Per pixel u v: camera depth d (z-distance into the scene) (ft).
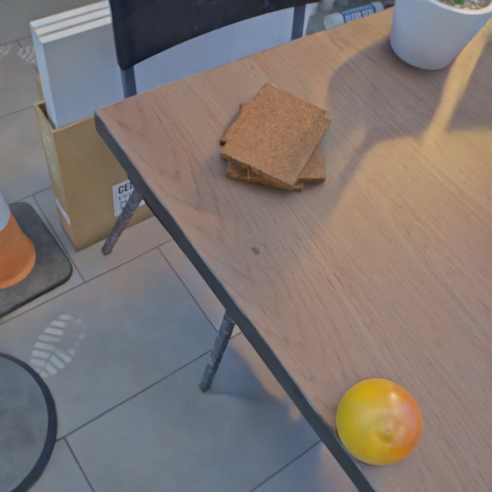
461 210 1.957
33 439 3.577
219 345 3.282
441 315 1.710
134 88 2.853
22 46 5.696
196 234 1.743
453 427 1.519
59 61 2.998
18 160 4.894
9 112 5.182
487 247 1.883
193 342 4.213
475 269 1.825
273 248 1.755
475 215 1.954
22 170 4.842
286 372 1.545
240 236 1.762
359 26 2.467
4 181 4.752
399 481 1.419
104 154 3.775
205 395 4.006
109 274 4.419
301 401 1.544
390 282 1.749
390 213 1.902
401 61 2.372
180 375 4.059
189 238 1.733
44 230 4.465
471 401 1.569
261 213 1.823
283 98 1.982
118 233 3.970
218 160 1.919
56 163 3.617
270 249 1.752
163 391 3.977
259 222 1.802
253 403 4.024
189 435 3.836
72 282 4.334
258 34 3.818
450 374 1.606
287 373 1.543
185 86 2.094
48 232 4.461
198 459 3.757
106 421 3.804
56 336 4.079
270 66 2.227
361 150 2.044
